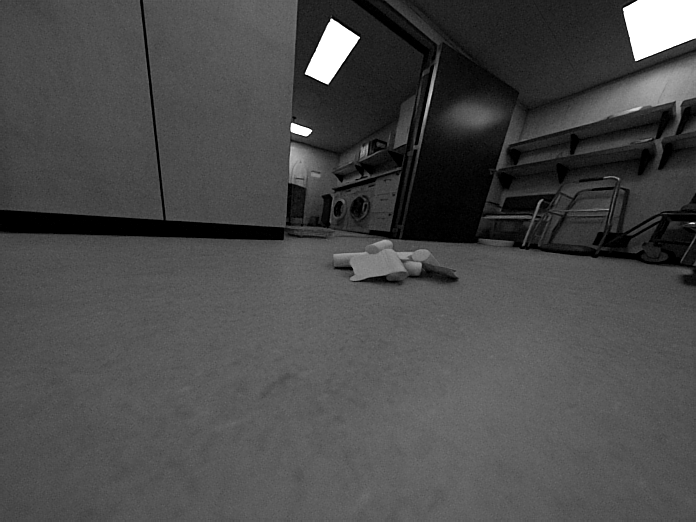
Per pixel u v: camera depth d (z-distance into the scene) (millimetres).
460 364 151
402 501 72
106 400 101
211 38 619
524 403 120
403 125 2318
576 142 2027
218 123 685
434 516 69
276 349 151
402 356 155
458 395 122
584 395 131
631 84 1772
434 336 189
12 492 67
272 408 104
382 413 106
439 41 1556
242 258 467
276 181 827
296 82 2242
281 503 69
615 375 153
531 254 1364
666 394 138
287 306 228
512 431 102
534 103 2265
